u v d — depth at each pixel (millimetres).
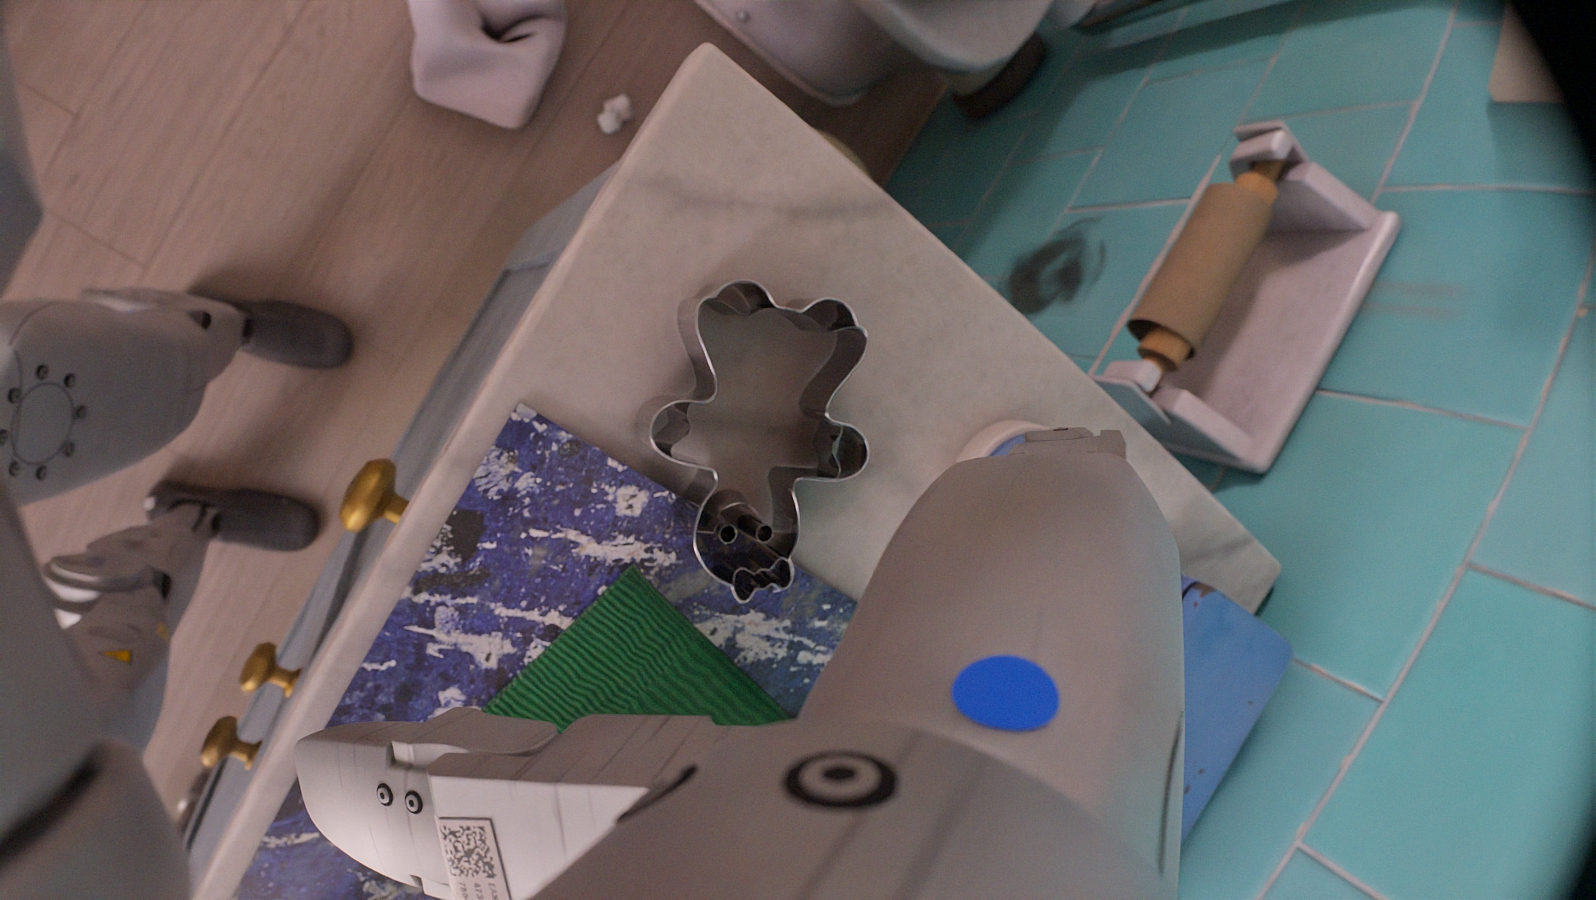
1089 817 58
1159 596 91
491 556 266
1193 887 371
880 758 60
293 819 266
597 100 992
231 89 859
